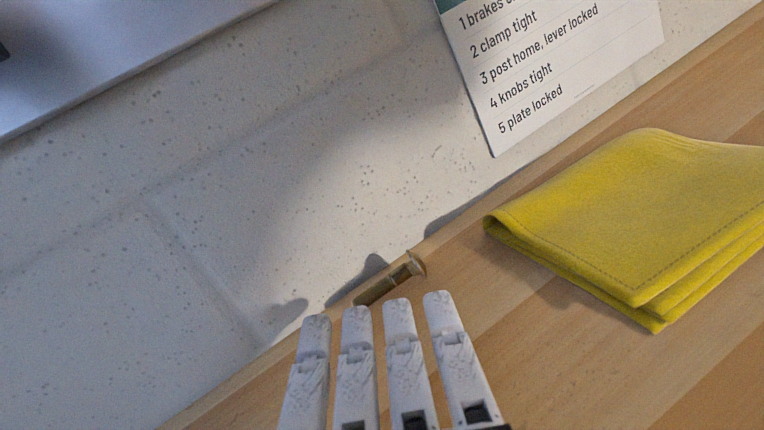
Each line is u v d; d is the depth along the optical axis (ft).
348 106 0.959
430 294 0.667
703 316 0.576
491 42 1.049
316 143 0.950
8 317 0.797
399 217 1.075
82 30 0.695
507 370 0.651
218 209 0.901
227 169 0.890
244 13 0.784
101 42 0.709
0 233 0.764
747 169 0.737
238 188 0.907
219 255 0.923
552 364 0.623
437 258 1.006
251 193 0.920
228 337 0.973
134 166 0.823
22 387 0.834
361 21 0.928
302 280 1.012
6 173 0.748
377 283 0.953
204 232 0.900
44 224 0.788
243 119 0.881
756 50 1.140
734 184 0.721
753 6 1.409
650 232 0.721
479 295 0.826
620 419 0.515
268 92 0.887
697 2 1.309
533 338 0.679
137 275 0.869
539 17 1.087
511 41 1.071
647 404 0.515
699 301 0.597
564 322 0.677
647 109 1.145
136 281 0.871
